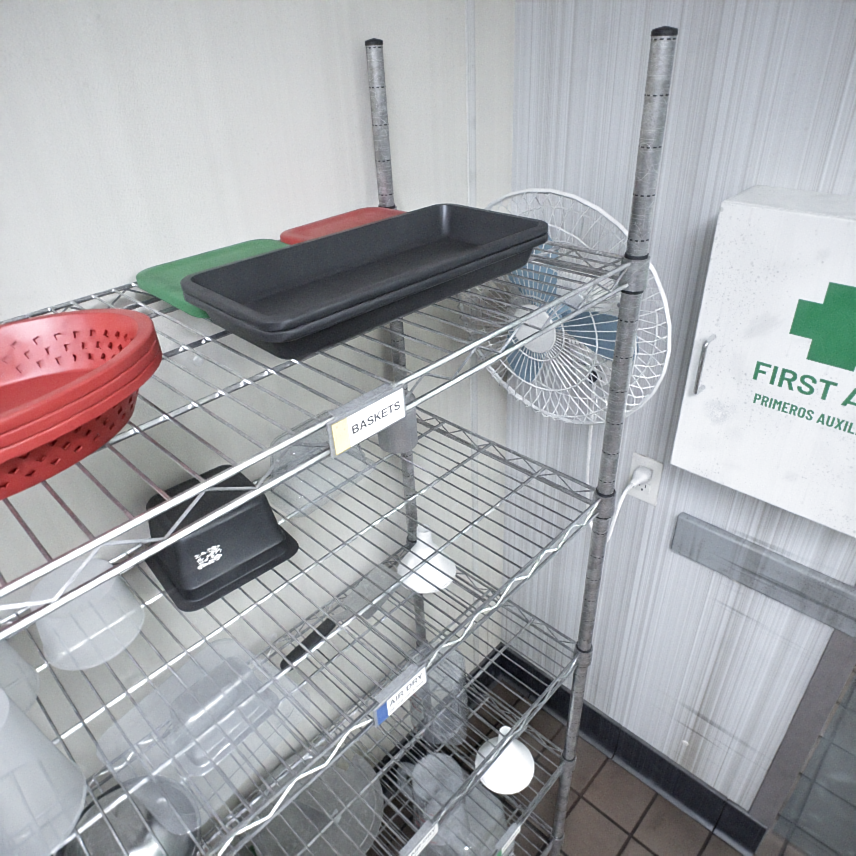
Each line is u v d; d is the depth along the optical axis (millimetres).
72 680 930
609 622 1633
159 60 728
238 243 836
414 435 1057
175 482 944
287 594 1213
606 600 1606
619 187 1120
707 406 1029
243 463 426
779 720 1375
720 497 1244
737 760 1518
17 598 826
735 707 1450
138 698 1034
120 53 696
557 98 1130
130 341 490
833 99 851
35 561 827
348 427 481
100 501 866
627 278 751
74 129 690
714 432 1040
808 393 906
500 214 756
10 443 373
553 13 1069
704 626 1413
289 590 1213
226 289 636
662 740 1684
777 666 1318
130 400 468
